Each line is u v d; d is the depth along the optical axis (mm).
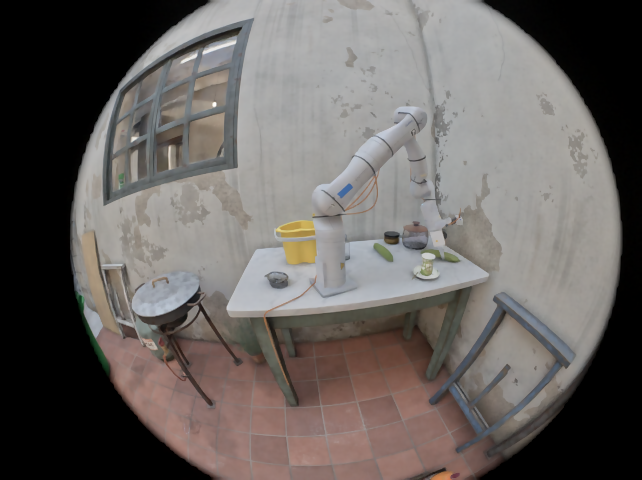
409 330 1343
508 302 617
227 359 1134
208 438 485
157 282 735
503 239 695
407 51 866
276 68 807
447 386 773
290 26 698
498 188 692
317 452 582
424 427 687
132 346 866
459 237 1001
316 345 1363
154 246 963
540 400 301
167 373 822
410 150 730
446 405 796
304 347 1339
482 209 810
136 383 546
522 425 306
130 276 961
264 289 702
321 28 740
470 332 890
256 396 893
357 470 471
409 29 794
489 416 562
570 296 342
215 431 559
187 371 671
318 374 1112
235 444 522
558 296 400
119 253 885
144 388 562
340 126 986
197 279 860
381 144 594
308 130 965
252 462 435
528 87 357
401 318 1466
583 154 235
